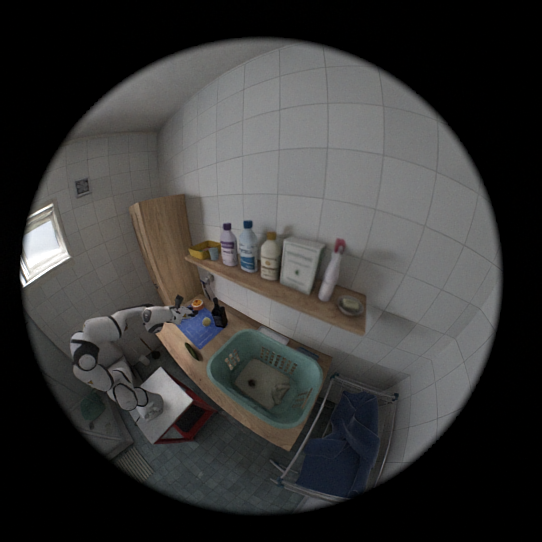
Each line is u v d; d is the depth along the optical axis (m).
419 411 0.248
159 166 0.953
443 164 0.138
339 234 0.492
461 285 0.224
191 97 0.432
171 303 1.126
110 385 0.303
